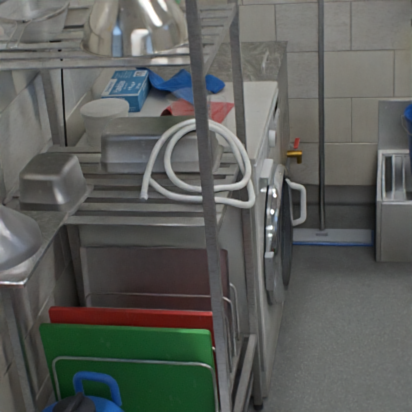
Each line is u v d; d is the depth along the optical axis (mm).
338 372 3033
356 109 3812
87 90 3001
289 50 3748
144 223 2118
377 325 3241
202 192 2006
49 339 2385
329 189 4012
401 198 3840
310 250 3731
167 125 2358
